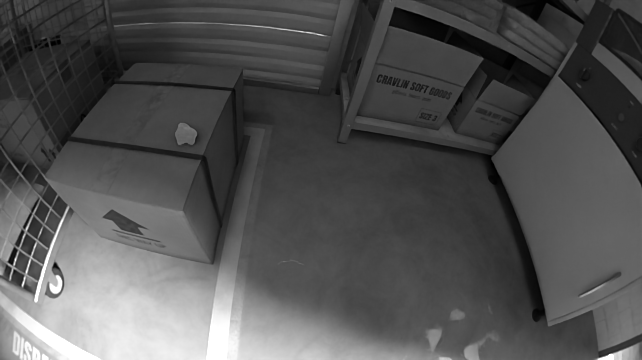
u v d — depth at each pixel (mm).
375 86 899
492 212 972
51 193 470
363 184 939
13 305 292
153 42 992
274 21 984
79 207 439
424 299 682
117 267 550
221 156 650
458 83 870
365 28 884
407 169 1037
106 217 462
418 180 1008
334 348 556
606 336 487
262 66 1147
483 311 667
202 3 890
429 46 752
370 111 989
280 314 594
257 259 684
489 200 1016
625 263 320
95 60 513
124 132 483
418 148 1143
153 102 564
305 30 1024
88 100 572
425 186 994
